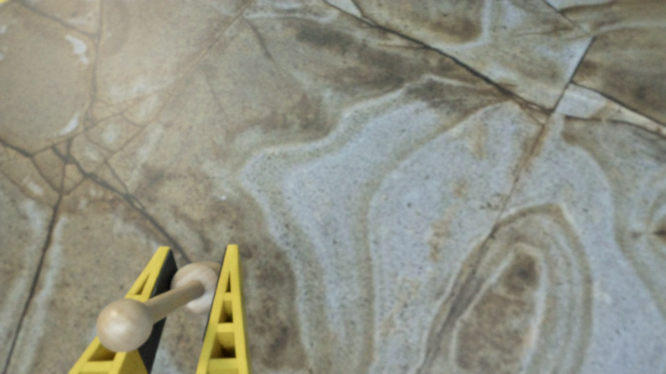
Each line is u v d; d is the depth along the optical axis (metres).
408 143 0.301
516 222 0.280
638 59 0.302
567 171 0.286
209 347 0.160
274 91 0.323
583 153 0.288
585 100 0.298
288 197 0.299
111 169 0.318
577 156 0.288
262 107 0.320
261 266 0.287
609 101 0.296
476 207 0.285
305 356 0.269
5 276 0.303
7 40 0.359
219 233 0.296
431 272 0.276
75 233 0.306
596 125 0.292
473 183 0.289
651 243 0.268
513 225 0.279
